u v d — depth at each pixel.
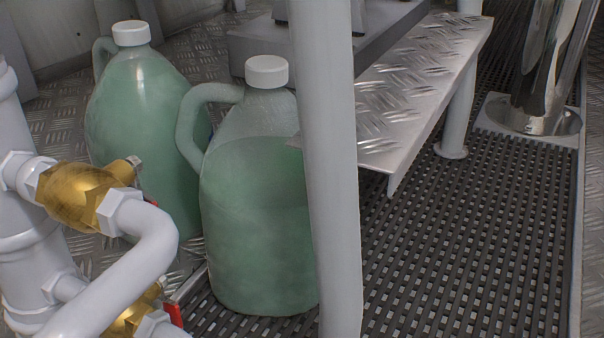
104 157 0.633
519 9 1.904
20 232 0.323
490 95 1.186
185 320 0.603
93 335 0.201
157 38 1.472
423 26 0.723
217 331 0.586
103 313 0.205
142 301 0.336
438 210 0.812
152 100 0.607
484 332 0.601
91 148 0.651
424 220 0.771
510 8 1.936
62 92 1.182
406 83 0.537
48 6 1.215
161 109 0.613
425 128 0.460
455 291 0.656
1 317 0.598
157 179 0.636
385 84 0.534
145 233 0.243
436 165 0.912
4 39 1.058
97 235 0.733
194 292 0.638
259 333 0.584
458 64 0.590
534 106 1.018
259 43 1.177
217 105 1.125
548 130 1.018
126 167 0.299
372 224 0.764
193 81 1.246
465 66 0.607
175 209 0.676
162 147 0.619
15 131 0.300
